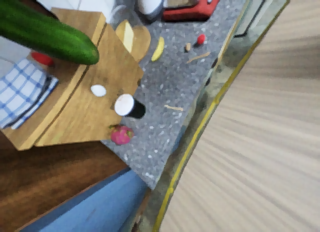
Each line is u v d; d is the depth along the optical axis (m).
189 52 0.367
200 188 0.223
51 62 0.267
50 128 0.246
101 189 0.262
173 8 0.406
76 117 0.274
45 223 0.190
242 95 0.235
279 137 0.200
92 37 0.251
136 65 0.377
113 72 0.309
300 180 0.185
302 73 0.215
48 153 0.306
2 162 0.257
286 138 0.198
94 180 0.271
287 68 0.223
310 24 0.232
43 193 0.219
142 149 0.344
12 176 0.236
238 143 0.216
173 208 0.235
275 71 0.228
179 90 0.344
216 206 0.209
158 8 0.441
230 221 0.200
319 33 0.224
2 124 0.242
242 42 1.168
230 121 0.230
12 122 0.250
